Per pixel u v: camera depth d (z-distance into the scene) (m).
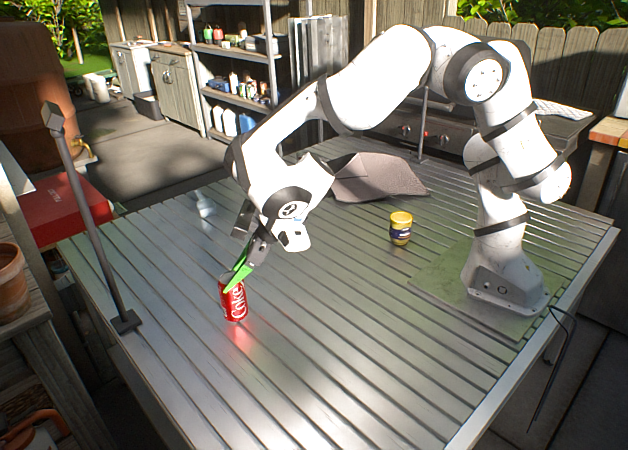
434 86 0.707
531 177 0.828
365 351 0.914
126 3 5.637
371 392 0.825
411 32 0.650
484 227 0.976
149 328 0.997
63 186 1.975
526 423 1.470
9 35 2.240
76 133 2.758
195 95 4.041
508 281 0.979
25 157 2.517
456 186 1.585
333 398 0.816
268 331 0.976
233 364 0.896
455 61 0.643
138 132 4.504
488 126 0.808
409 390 0.826
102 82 5.563
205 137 4.280
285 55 3.095
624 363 1.674
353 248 1.254
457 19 2.399
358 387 0.836
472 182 1.610
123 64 5.298
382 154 1.802
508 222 0.935
